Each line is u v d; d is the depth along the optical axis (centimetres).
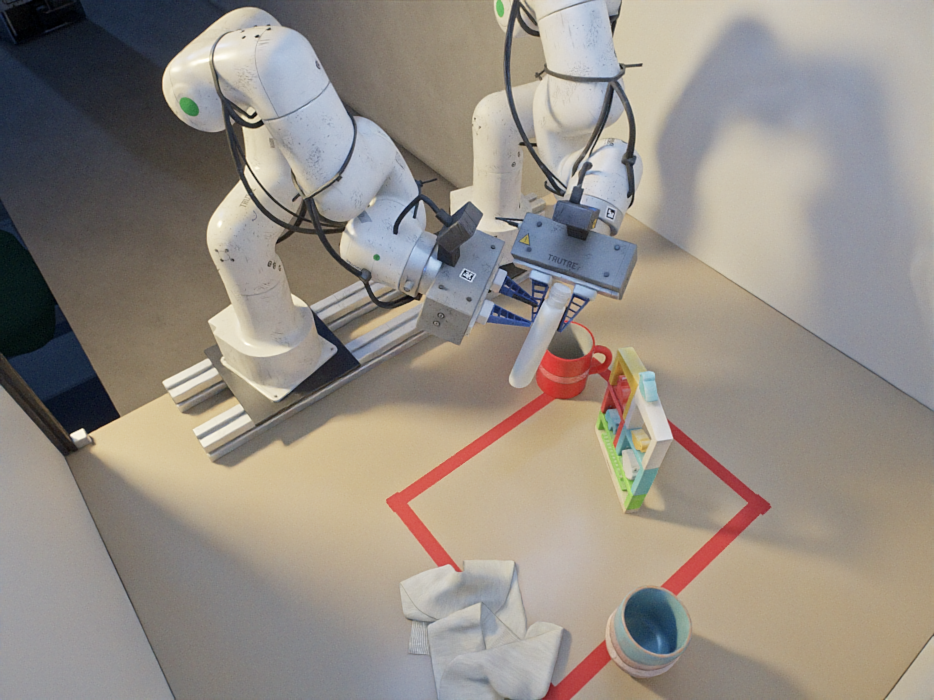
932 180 84.4
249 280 83.5
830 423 98.2
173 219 253.6
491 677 73.1
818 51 87.9
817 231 100.5
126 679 60.7
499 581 81.4
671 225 123.5
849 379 103.6
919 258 90.4
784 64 92.3
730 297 115.7
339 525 87.9
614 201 77.0
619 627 70.3
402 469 93.4
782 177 100.8
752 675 75.5
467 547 85.8
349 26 272.5
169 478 92.7
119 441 96.8
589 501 90.0
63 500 78.3
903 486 91.3
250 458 94.8
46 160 280.3
